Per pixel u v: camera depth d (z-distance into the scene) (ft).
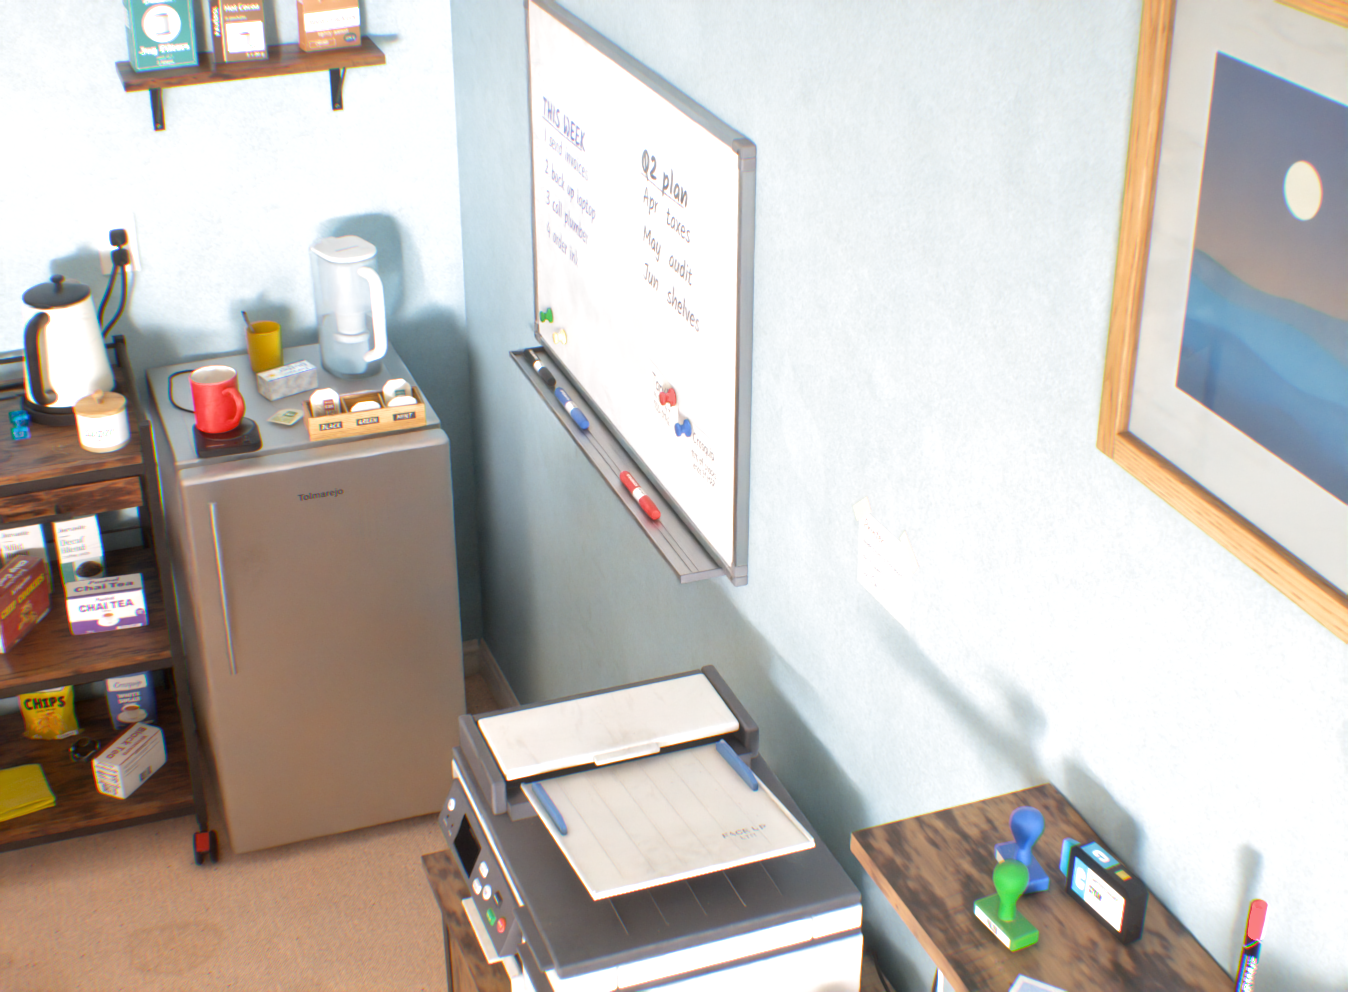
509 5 10.322
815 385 7.252
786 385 7.524
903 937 7.335
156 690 12.714
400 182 11.943
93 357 10.862
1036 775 6.088
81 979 10.850
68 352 10.748
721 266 7.845
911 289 6.353
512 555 12.392
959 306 6.054
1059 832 5.761
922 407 6.425
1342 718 4.543
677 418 8.682
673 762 7.463
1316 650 4.599
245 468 10.576
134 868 11.760
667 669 9.633
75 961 10.986
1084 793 5.810
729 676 8.754
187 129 11.311
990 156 5.703
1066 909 5.443
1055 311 5.503
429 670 11.567
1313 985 4.822
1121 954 5.268
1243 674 4.910
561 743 7.442
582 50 9.098
